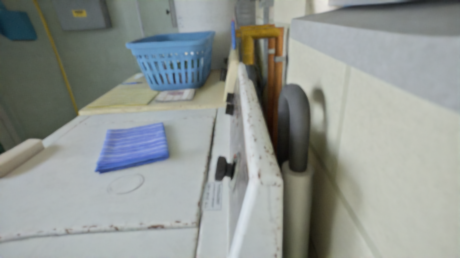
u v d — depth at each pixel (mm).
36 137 2650
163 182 547
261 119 422
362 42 221
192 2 1562
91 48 2263
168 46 1073
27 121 2575
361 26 233
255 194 283
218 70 1580
